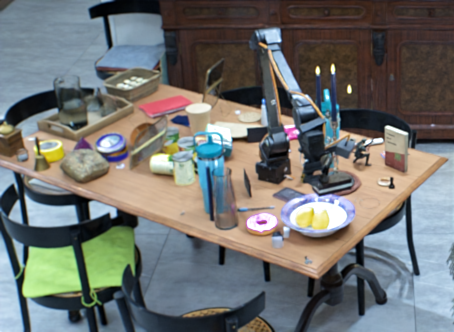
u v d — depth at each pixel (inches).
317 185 109.47
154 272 155.51
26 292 118.41
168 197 121.02
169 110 145.07
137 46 201.34
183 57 190.59
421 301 150.33
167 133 130.26
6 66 241.59
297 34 189.49
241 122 143.19
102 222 115.77
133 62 193.14
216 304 147.83
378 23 188.39
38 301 120.29
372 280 142.77
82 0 296.76
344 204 116.33
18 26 272.01
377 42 189.38
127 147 131.54
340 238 112.98
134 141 134.05
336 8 187.34
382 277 156.33
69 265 123.54
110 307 146.00
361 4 187.04
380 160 132.52
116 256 126.04
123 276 103.36
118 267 123.73
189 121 138.39
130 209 118.37
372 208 119.89
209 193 113.75
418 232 169.98
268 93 121.29
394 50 192.35
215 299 149.06
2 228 119.30
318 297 128.01
